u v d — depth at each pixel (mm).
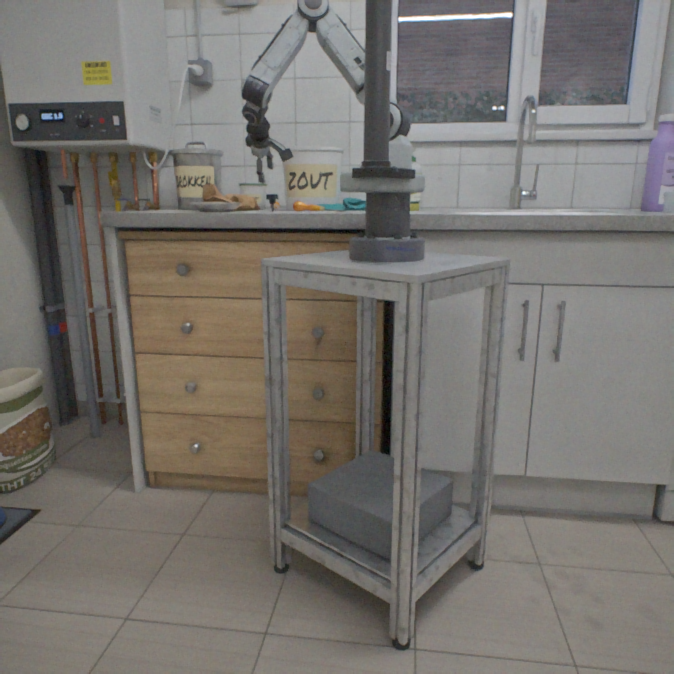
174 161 1908
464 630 1234
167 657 1161
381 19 1008
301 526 1366
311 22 1155
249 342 1651
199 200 1914
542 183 1972
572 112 1995
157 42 1941
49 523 1643
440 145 1986
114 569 1436
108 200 2200
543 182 1971
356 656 1164
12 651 1175
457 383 1575
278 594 1349
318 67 1975
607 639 1210
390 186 1111
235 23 1976
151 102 1912
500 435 1596
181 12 1991
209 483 1827
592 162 1934
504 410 1576
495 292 1250
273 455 1347
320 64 1972
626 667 1137
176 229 1707
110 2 1693
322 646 1190
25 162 2123
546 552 1509
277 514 1370
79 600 1325
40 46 1753
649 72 1932
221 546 1532
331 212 1544
